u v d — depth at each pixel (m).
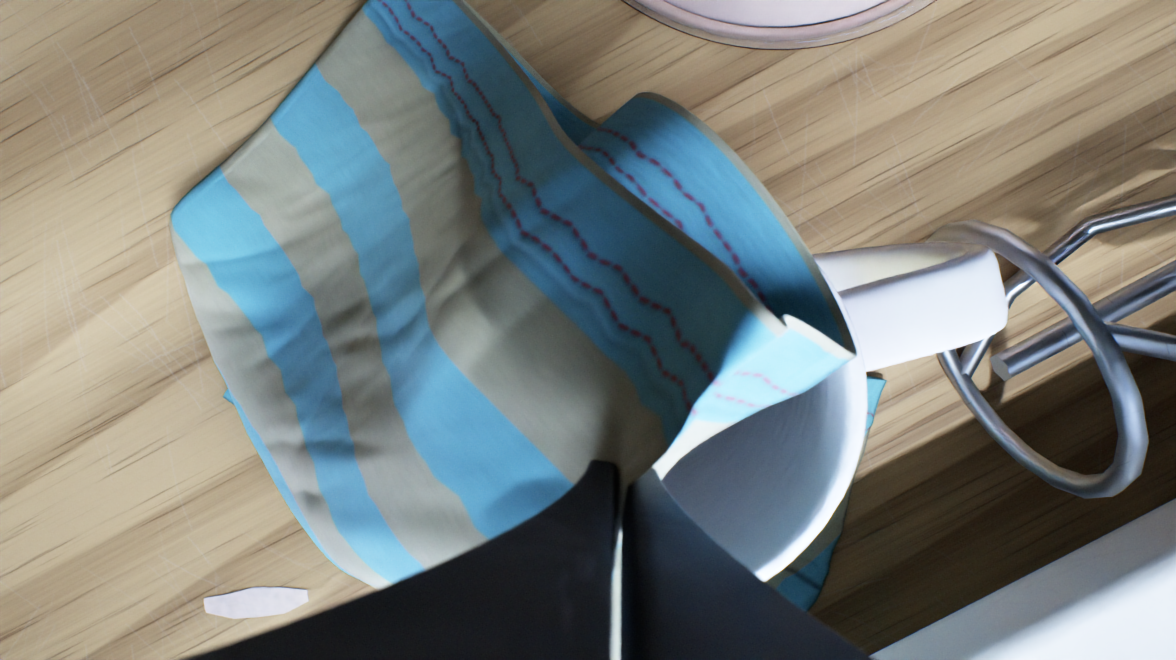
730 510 0.186
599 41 0.237
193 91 0.235
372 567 0.173
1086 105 0.244
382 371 0.172
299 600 0.257
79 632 0.257
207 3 0.232
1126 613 0.195
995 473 0.260
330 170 0.224
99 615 0.257
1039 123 0.245
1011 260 0.191
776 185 0.245
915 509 0.261
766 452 0.195
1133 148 0.247
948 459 0.259
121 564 0.255
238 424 0.250
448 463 0.144
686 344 0.113
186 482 0.252
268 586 0.257
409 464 0.153
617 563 0.145
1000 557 0.265
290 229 0.227
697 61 0.239
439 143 0.196
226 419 0.249
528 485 0.132
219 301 0.230
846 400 0.153
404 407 0.156
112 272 0.242
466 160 0.180
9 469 0.249
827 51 0.240
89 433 0.248
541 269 0.138
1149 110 0.245
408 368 0.157
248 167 0.234
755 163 0.244
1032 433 0.259
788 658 0.066
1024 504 0.262
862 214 0.247
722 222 0.145
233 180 0.233
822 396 0.167
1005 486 0.261
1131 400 0.176
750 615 0.073
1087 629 0.195
